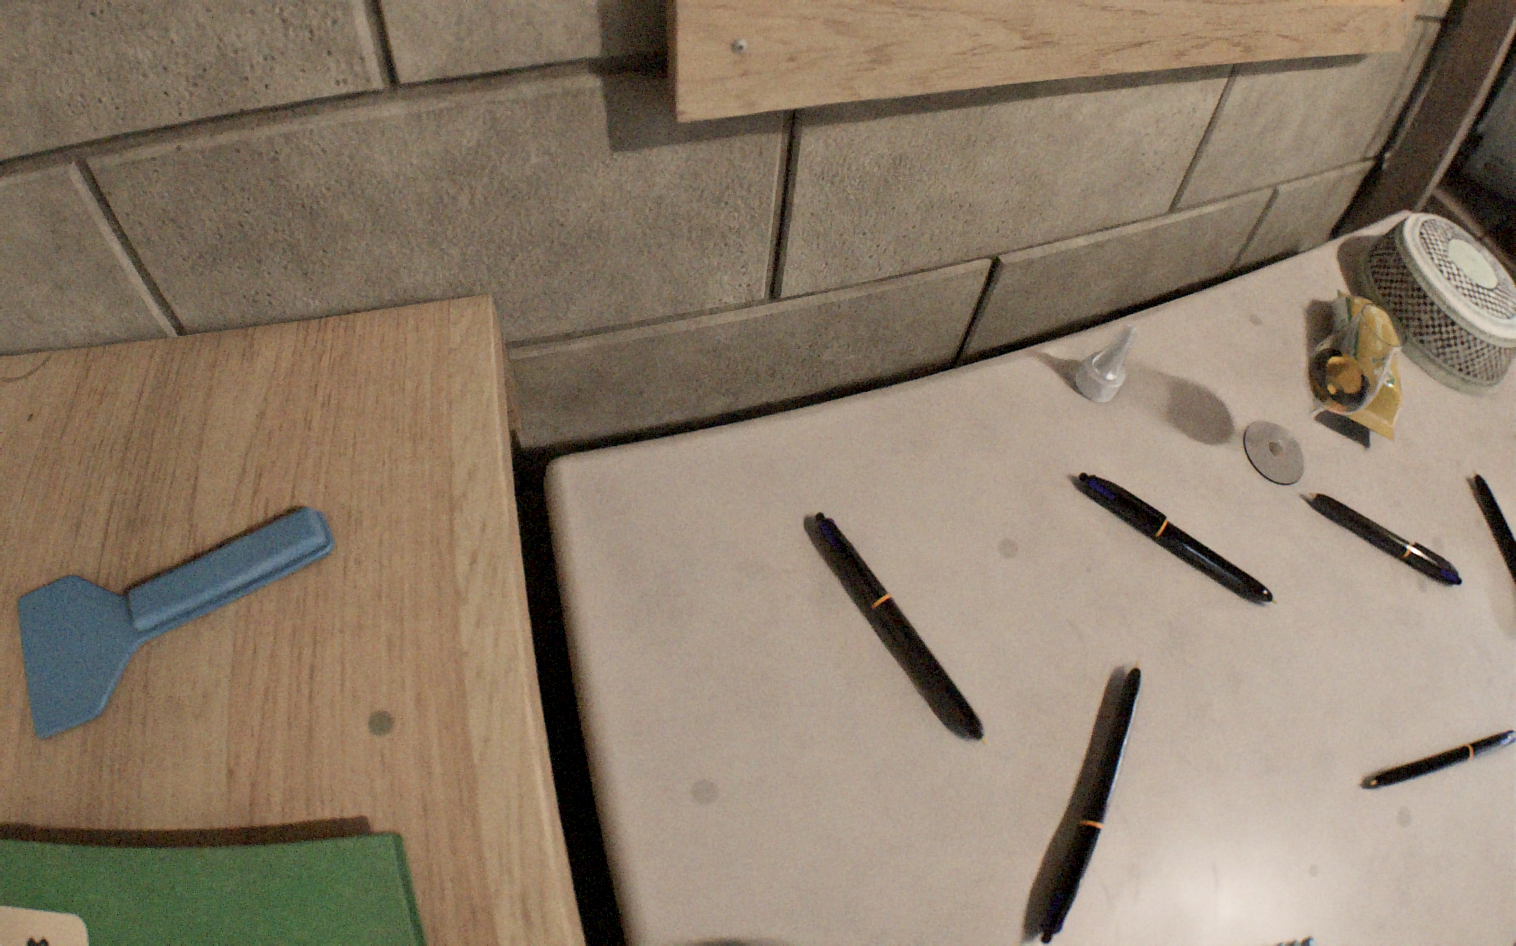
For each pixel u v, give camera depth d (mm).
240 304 390
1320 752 206
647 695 283
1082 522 340
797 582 327
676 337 496
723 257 458
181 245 353
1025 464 374
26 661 210
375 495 312
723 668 293
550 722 456
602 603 320
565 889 186
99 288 356
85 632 230
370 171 357
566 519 358
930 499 361
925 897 201
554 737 454
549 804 212
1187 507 338
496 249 410
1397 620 247
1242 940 146
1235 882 170
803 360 553
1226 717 238
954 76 367
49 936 111
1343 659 242
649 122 380
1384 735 199
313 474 318
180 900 143
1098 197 521
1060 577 316
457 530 300
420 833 194
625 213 416
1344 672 236
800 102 355
